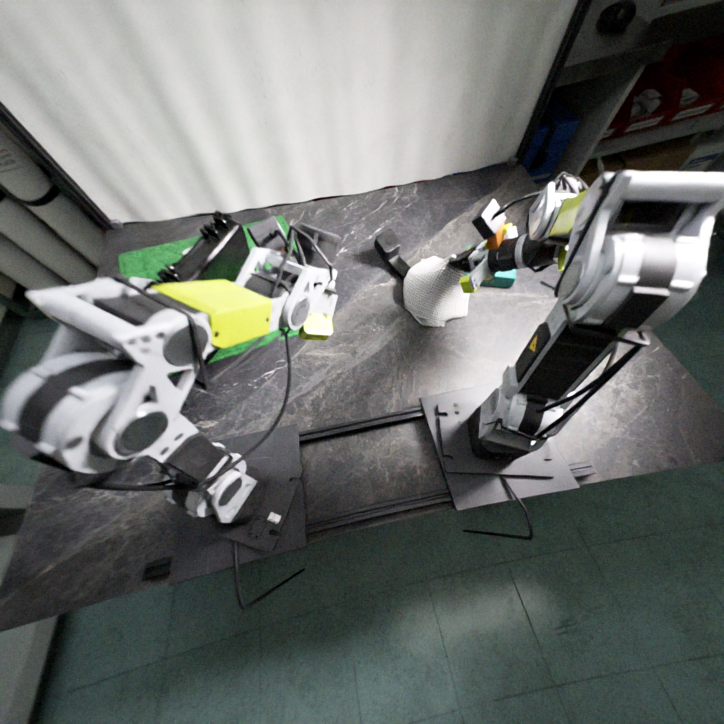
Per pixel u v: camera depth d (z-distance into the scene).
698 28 1.455
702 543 1.130
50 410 0.206
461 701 0.967
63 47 0.621
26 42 0.610
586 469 0.526
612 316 0.270
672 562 1.107
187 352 0.239
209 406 0.625
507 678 0.985
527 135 0.885
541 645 1.016
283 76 0.696
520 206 0.867
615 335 0.313
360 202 0.912
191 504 0.369
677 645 1.015
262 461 0.533
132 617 1.095
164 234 0.872
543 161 1.237
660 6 1.017
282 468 0.526
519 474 0.507
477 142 0.887
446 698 0.970
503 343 0.666
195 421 0.611
